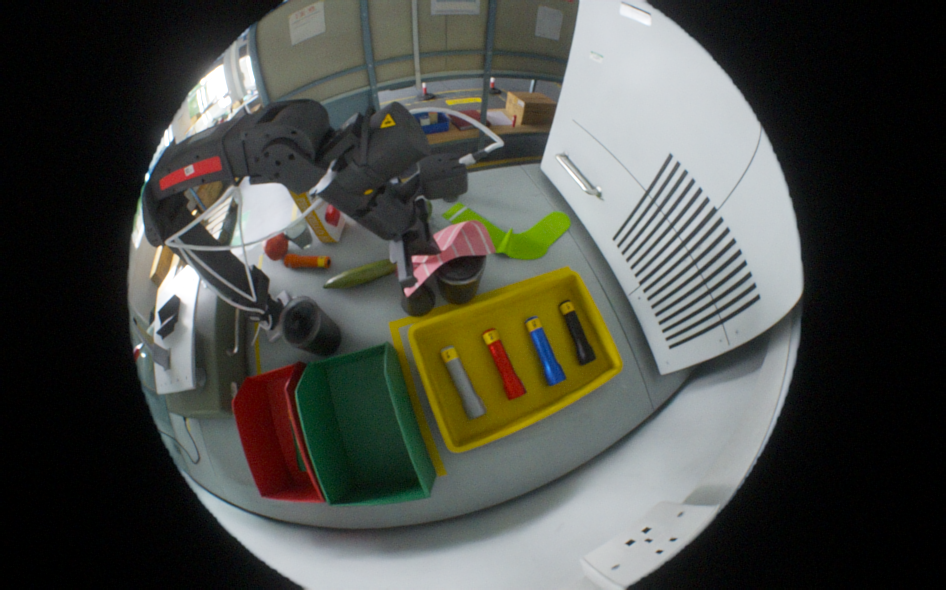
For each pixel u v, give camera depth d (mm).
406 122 169
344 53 787
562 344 436
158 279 813
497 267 507
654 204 318
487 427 372
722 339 222
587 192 442
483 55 1082
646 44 138
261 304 326
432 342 434
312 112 140
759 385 109
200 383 238
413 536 261
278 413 349
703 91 108
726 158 139
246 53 1361
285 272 490
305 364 366
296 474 297
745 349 259
